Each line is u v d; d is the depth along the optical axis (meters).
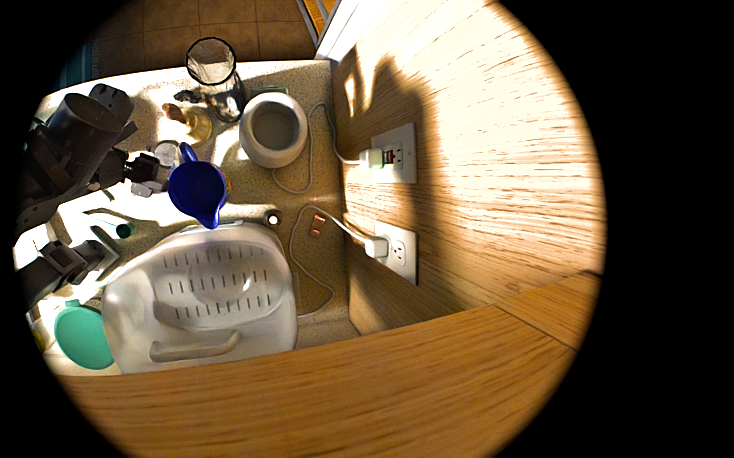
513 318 0.096
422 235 0.299
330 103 0.551
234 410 0.069
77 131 0.193
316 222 0.584
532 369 0.068
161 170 0.511
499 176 0.185
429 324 0.102
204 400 0.073
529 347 0.078
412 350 0.088
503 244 0.189
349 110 0.469
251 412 0.068
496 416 0.056
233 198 0.549
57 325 0.399
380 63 0.332
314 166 0.569
